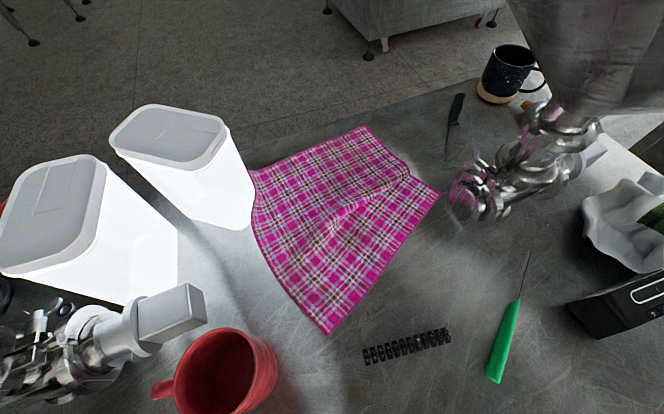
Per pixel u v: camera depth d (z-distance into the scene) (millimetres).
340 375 342
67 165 304
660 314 322
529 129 313
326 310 381
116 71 1948
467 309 383
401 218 460
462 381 337
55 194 282
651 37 133
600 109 245
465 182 408
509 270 413
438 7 1909
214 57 2036
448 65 1953
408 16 1867
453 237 443
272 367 319
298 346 360
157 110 352
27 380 274
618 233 430
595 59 176
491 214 386
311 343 361
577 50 180
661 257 375
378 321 375
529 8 184
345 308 382
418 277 408
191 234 450
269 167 522
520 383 336
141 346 299
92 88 1842
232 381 336
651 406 322
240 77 1896
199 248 436
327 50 2075
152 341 315
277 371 341
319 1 2535
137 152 309
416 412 321
